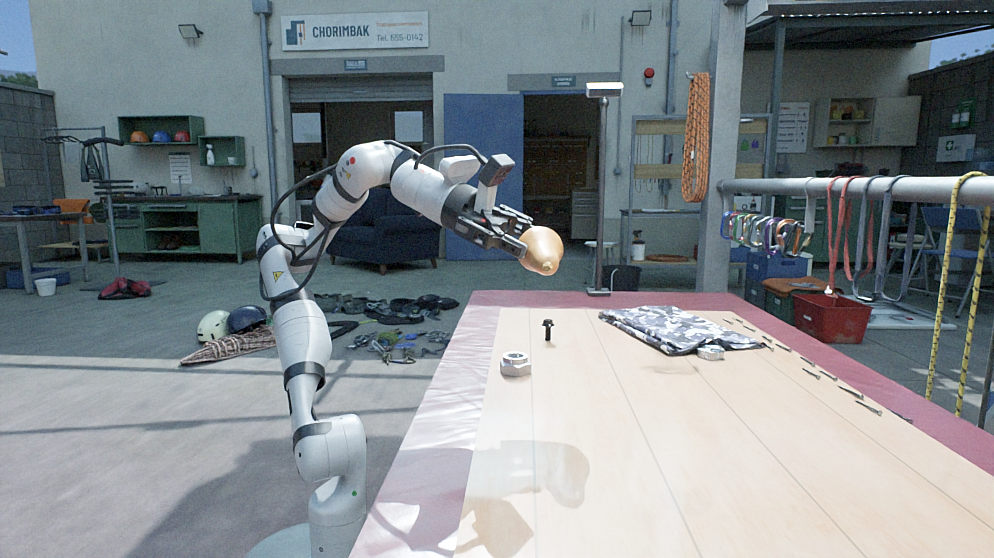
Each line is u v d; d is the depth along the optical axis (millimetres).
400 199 862
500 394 789
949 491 536
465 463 601
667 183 6825
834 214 6187
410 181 838
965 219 4085
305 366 907
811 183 1424
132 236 6883
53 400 2573
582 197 8806
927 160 6158
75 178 7551
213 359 3115
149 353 3282
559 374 869
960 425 688
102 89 7315
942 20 4730
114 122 7374
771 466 586
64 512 1696
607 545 460
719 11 2051
